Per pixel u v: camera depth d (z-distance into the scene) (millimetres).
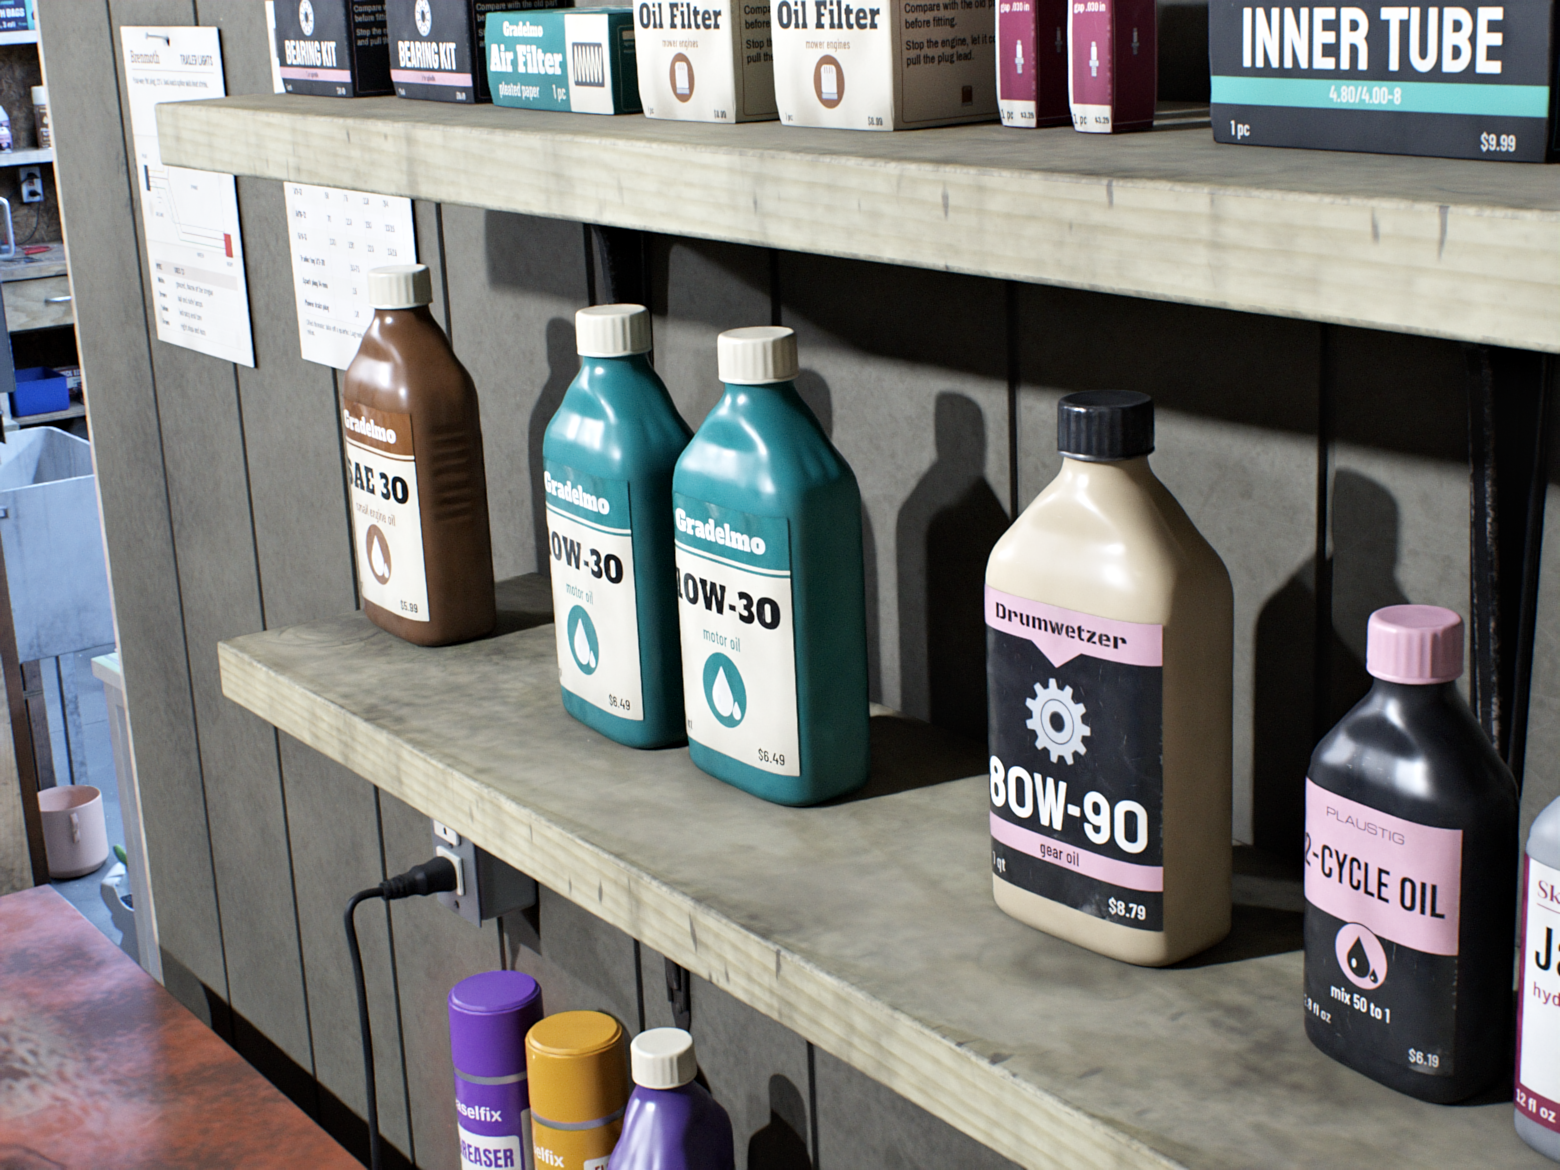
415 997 1929
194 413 2082
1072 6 875
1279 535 1023
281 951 2171
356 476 1460
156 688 2318
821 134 938
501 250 1555
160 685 2306
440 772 1235
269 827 2133
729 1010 1504
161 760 2350
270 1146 1826
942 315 1185
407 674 1388
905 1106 1357
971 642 1219
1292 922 989
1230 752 946
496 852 1198
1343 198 657
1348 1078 854
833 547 1115
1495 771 808
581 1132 1490
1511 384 895
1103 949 959
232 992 2310
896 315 1217
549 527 1270
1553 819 765
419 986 1917
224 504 2066
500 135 1047
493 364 1596
